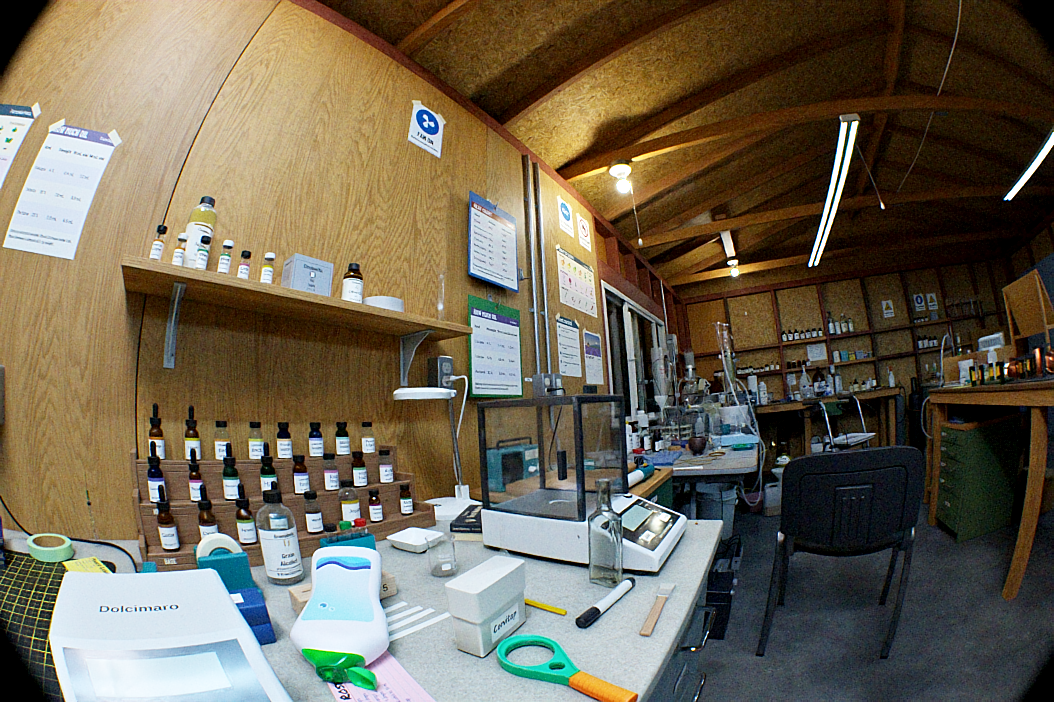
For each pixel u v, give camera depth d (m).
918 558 1.007
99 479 0.305
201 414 0.522
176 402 0.480
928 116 1.391
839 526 0.791
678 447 1.882
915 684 0.335
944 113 0.812
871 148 2.140
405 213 1.035
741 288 4.237
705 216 3.011
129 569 0.244
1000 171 1.152
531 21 1.131
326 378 0.781
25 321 0.183
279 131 0.680
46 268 0.224
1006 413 0.844
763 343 4.034
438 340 1.070
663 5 1.102
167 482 0.394
